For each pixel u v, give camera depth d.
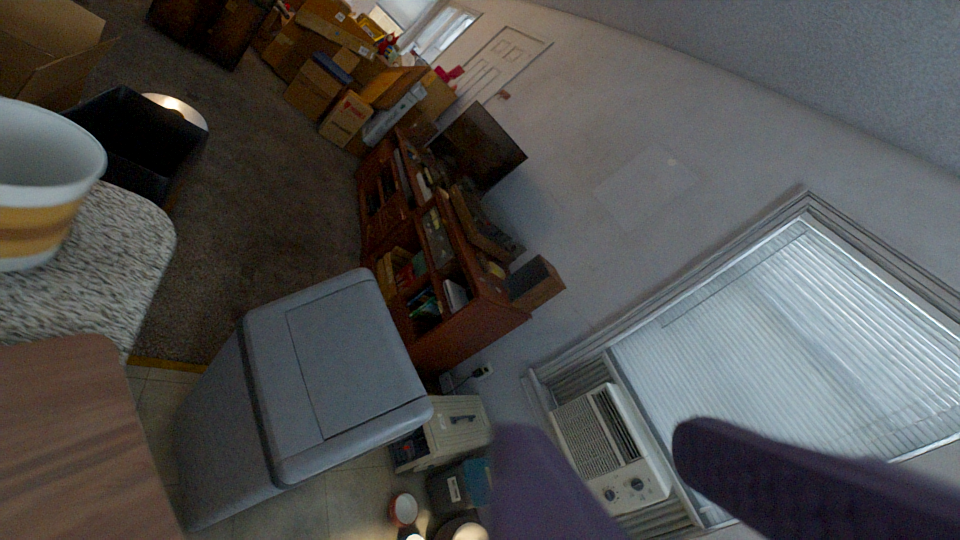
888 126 0.888
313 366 0.538
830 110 1.056
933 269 0.762
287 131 2.291
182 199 1.240
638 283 1.393
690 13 1.360
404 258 2.064
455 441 1.268
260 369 0.520
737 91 1.369
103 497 0.156
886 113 0.867
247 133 1.876
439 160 2.387
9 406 0.147
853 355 0.841
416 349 1.466
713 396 1.059
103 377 0.189
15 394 0.151
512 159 1.880
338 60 2.809
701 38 1.426
